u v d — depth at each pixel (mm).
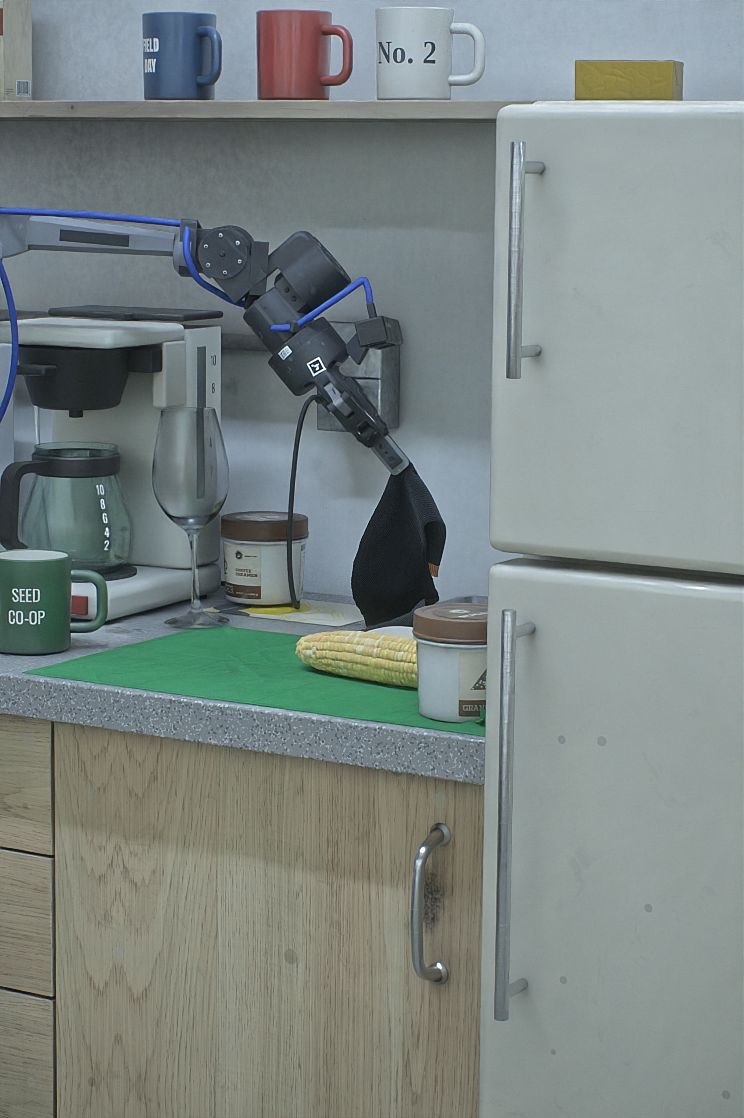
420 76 2750
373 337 2659
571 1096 2198
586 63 2617
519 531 2158
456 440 2954
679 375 2068
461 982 2367
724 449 2056
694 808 2107
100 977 2580
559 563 2177
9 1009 2646
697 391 2062
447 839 2353
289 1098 2481
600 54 2806
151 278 3141
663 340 2071
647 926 2142
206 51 2913
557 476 2134
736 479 2054
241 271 2705
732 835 2093
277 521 2921
